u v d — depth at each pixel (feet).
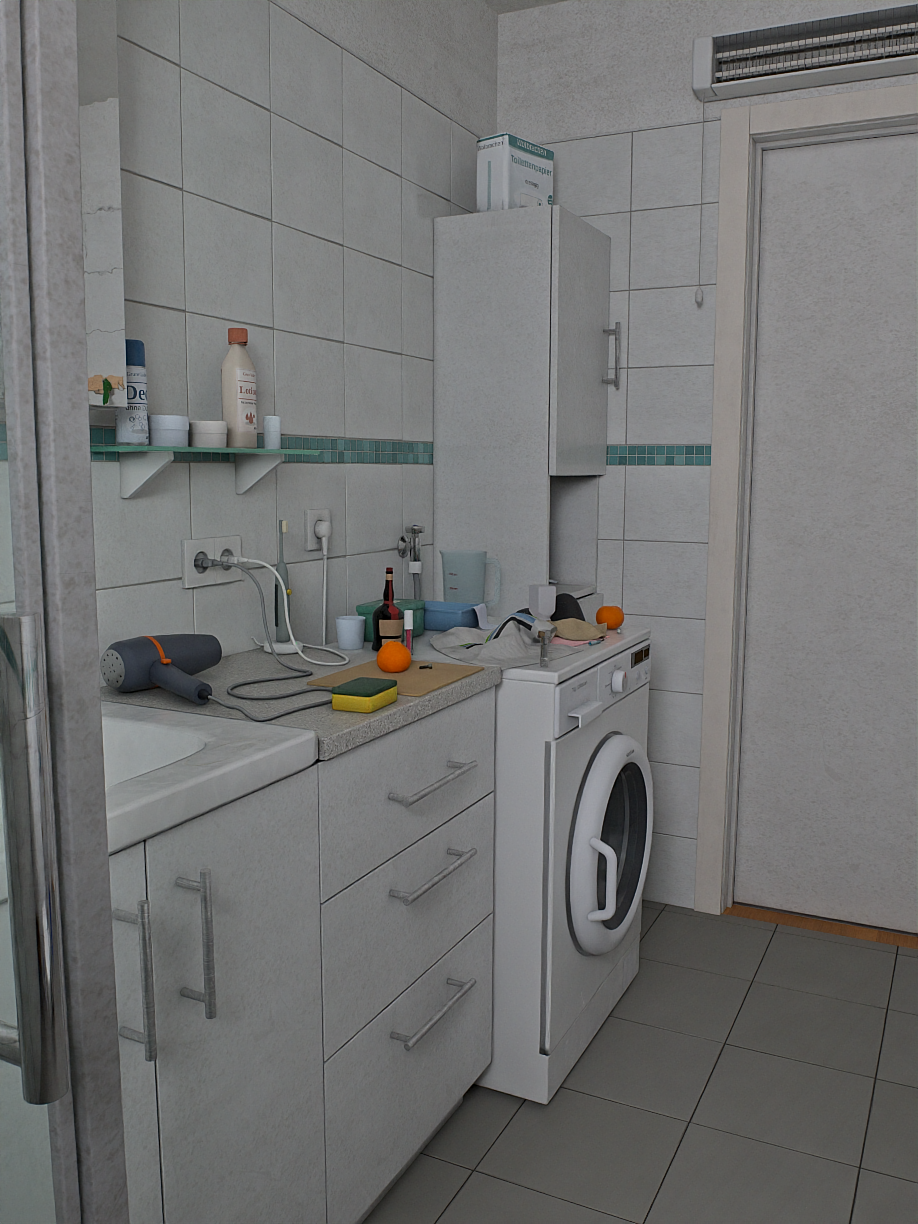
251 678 5.653
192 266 5.853
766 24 8.231
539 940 6.257
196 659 5.491
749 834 9.354
